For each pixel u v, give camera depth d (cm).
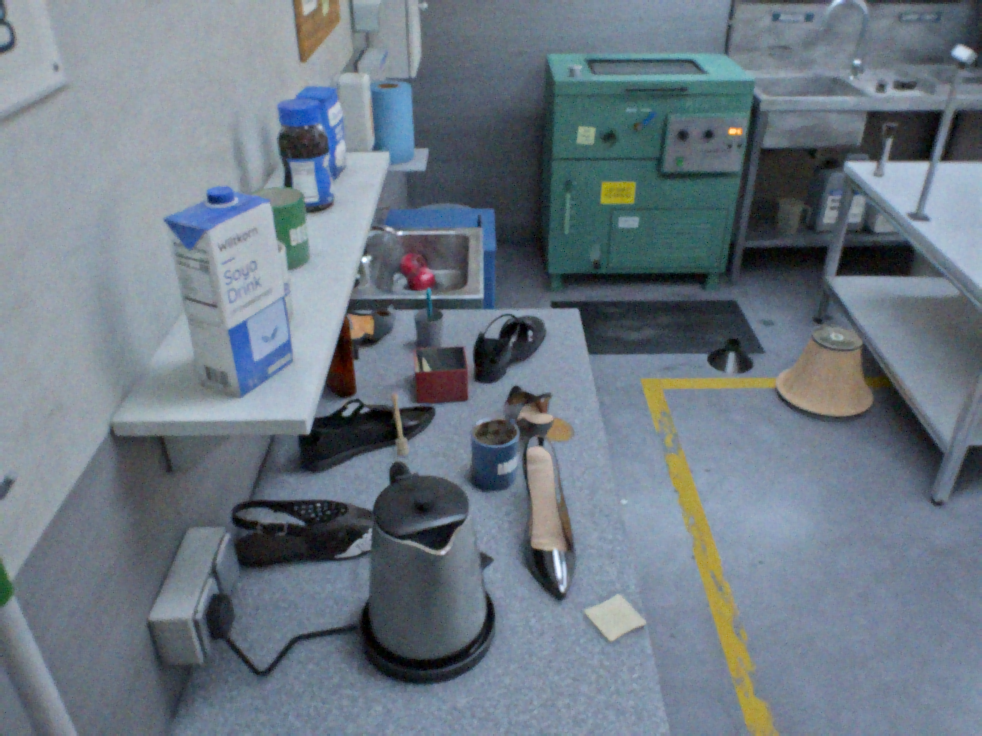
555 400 158.4
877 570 243.7
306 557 121.4
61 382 74.9
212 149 117.3
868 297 343.8
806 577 241.3
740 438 299.0
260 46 143.2
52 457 73.2
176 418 84.3
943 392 282.8
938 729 199.2
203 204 82.6
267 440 145.7
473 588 103.0
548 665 106.5
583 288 402.9
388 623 102.3
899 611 230.4
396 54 281.2
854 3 391.1
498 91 409.8
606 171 367.7
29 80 68.8
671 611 230.4
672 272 394.5
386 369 167.9
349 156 158.2
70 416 76.5
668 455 290.3
